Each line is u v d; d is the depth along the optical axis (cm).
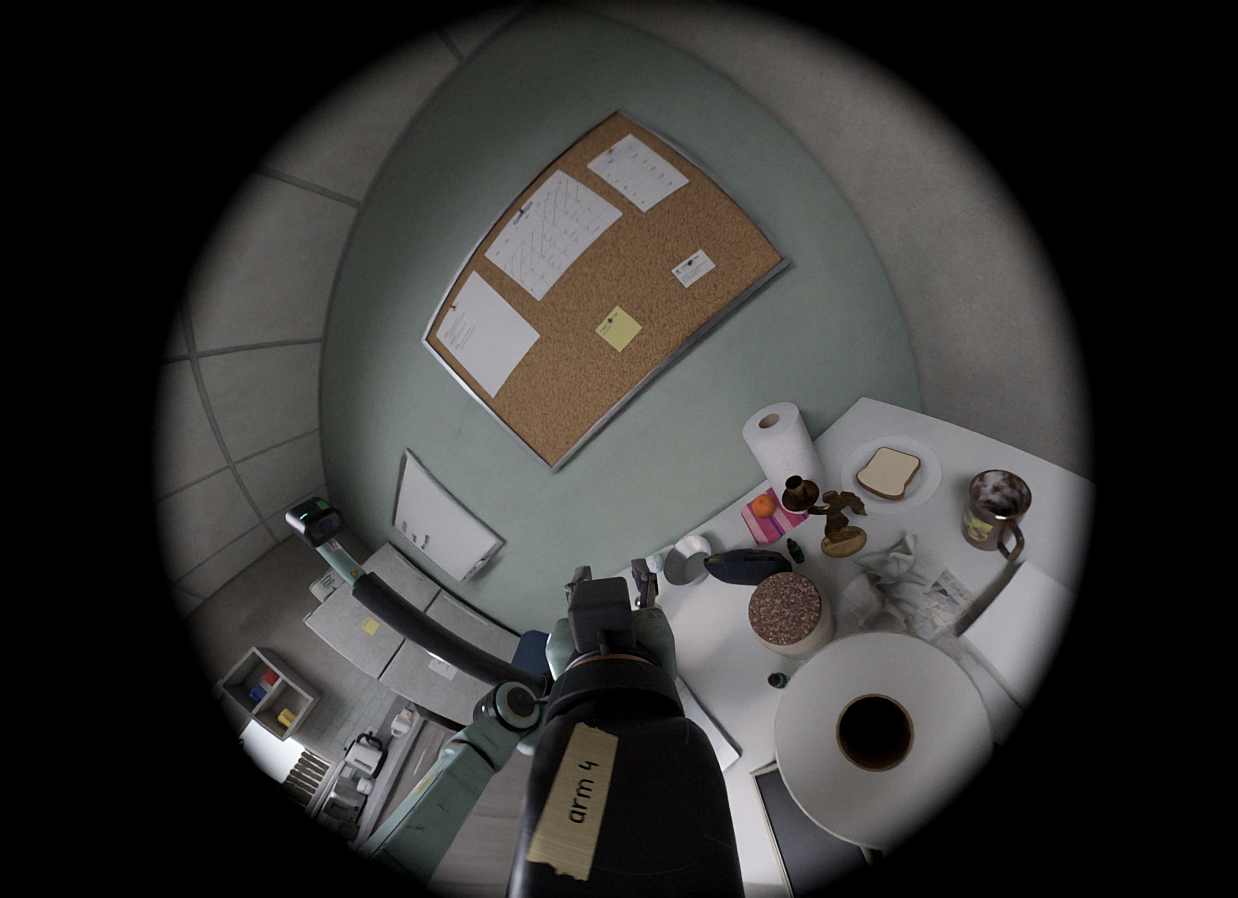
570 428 54.8
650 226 33.3
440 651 21.5
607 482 62.0
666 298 40.3
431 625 23.1
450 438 60.4
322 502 16.7
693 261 35.9
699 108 16.7
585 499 65.1
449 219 31.9
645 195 29.7
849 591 22.2
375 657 51.4
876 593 16.9
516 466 62.4
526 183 28.0
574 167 26.7
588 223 33.5
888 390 41.0
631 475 60.4
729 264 35.3
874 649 6.0
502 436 58.6
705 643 36.0
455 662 22.0
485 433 58.6
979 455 12.5
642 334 44.1
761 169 23.3
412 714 53.6
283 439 43.8
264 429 32.1
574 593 7.7
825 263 31.2
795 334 40.6
